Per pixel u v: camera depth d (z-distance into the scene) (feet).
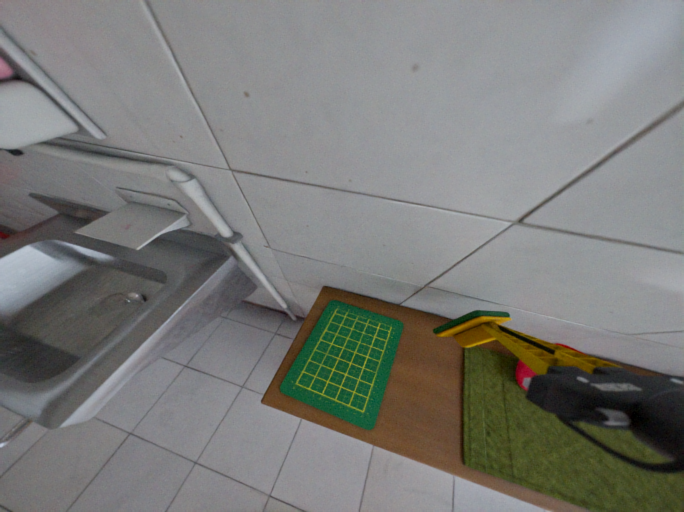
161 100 0.594
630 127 0.373
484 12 0.308
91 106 0.689
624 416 0.467
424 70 0.382
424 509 2.467
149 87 0.568
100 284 1.856
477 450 1.046
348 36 0.371
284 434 2.866
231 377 3.291
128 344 1.163
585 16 0.287
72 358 1.422
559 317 1.065
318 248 1.140
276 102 0.508
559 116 0.386
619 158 0.416
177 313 1.315
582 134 0.400
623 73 0.322
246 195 0.889
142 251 1.609
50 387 1.022
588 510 0.935
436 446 1.060
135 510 2.392
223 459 2.687
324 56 0.405
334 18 0.356
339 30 0.367
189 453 2.713
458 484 2.609
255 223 1.090
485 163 0.498
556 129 0.404
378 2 0.327
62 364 1.310
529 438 1.082
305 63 0.423
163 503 2.432
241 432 2.865
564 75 0.340
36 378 1.100
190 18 0.411
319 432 2.892
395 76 0.401
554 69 0.337
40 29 0.512
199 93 0.543
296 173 0.697
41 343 1.504
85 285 1.844
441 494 2.550
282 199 0.843
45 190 1.561
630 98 0.342
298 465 2.673
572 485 0.976
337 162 0.613
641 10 0.272
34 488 2.475
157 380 3.233
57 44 0.534
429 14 0.324
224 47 0.438
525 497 0.955
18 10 0.488
